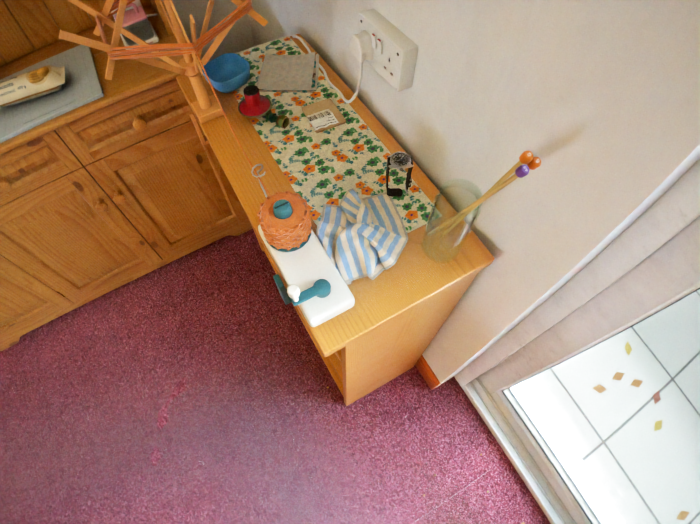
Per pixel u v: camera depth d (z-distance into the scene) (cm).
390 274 66.8
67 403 142.2
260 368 148.9
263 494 128.6
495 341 100.7
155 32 106.8
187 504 126.8
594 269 61.8
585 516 113.3
